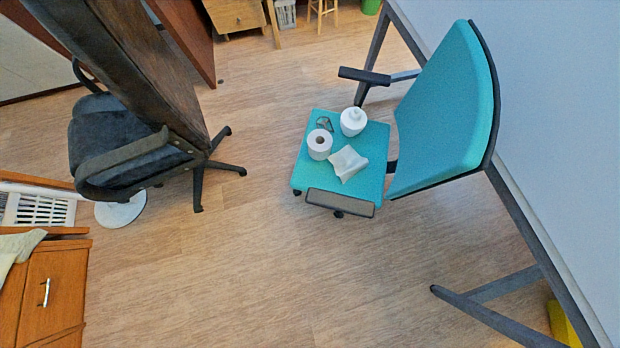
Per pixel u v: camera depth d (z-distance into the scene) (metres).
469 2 0.433
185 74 0.770
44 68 1.199
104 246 1.041
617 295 0.313
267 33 1.639
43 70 1.207
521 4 0.344
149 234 1.066
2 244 0.719
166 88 0.499
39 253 0.823
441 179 0.350
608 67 0.266
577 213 0.344
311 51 1.568
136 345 0.892
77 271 0.942
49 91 1.382
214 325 0.925
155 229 1.076
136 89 0.392
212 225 1.087
